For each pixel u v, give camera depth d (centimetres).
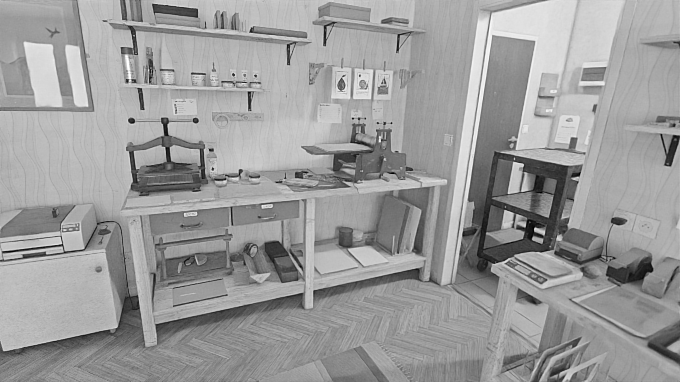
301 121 263.5
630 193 153.0
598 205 165.3
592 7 337.8
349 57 265.5
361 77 248.2
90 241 198.3
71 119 204.7
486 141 345.4
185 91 225.5
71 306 191.0
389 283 273.8
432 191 258.4
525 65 339.4
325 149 234.2
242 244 270.7
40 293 183.1
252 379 178.9
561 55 360.4
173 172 199.6
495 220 383.6
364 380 180.0
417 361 195.0
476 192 359.2
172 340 204.2
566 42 358.3
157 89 218.7
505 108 344.0
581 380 159.0
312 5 243.9
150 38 210.0
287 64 247.1
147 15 206.3
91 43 199.1
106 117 211.6
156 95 219.4
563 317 176.6
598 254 156.9
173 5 210.3
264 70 242.3
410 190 301.2
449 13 242.5
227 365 187.3
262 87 244.9
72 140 207.7
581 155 266.2
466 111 235.6
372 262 257.6
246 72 233.5
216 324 219.4
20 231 174.1
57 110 199.2
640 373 155.2
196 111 231.0
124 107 214.1
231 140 245.9
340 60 263.2
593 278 140.4
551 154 265.9
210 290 217.0
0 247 170.8
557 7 340.0
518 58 333.2
